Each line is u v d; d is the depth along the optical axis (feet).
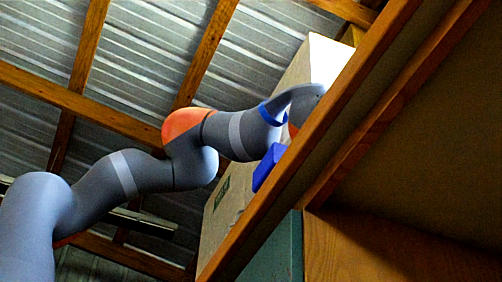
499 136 2.572
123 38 10.166
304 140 2.643
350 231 2.859
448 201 2.904
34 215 4.460
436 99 2.435
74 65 10.597
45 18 10.177
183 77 10.505
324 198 2.773
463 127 2.542
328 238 2.768
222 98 10.675
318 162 2.739
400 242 2.951
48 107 11.622
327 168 2.716
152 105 11.093
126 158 4.963
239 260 3.355
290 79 6.826
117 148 12.044
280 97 4.651
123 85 10.887
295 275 2.559
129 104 11.210
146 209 13.207
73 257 13.530
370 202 2.934
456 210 2.951
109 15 9.914
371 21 8.561
